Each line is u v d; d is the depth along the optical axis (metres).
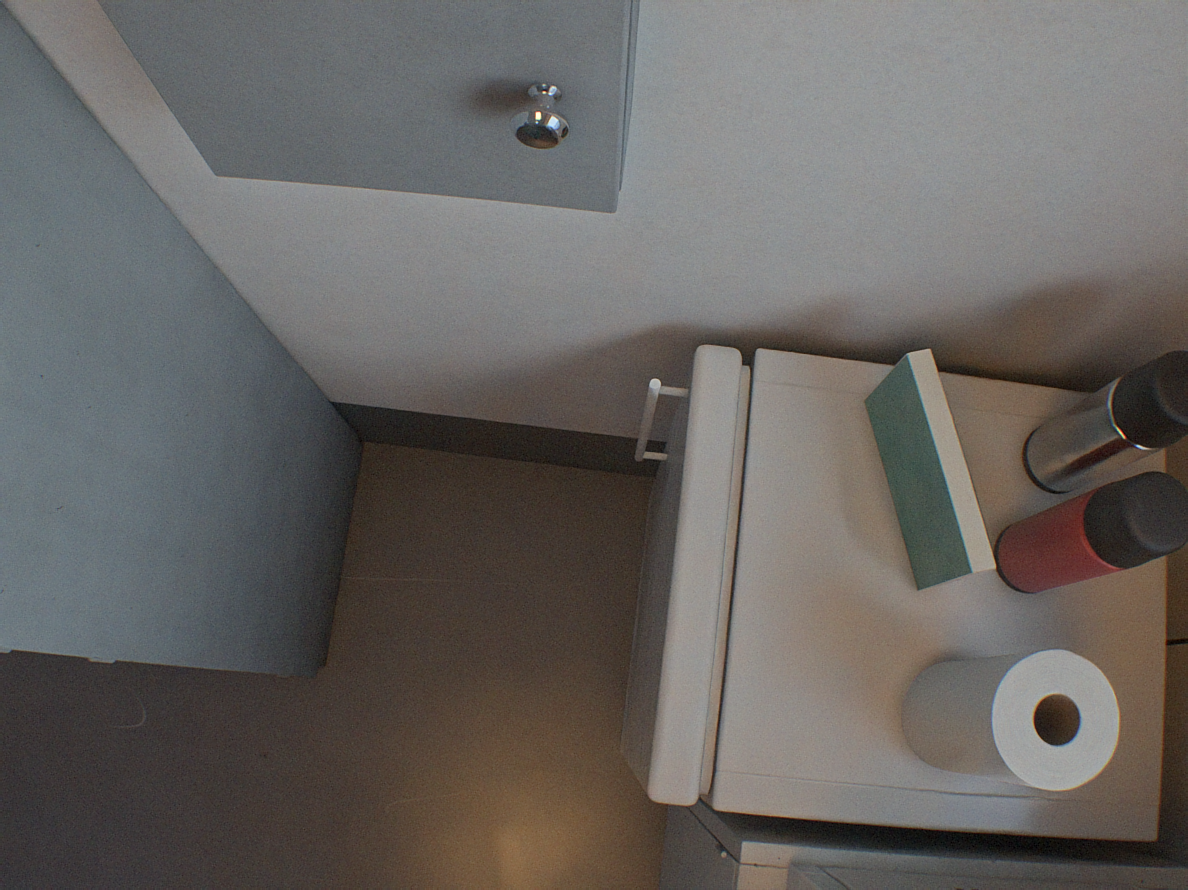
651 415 1.170
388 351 1.329
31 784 1.712
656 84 0.673
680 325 1.109
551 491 1.860
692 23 0.603
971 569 0.835
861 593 0.978
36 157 0.707
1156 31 0.533
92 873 1.673
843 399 1.029
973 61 0.595
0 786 1.709
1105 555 0.777
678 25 0.607
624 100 0.564
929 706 0.870
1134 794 0.924
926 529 0.921
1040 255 0.828
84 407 0.836
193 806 1.708
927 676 0.924
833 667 0.959
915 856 0.903
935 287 0.923
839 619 0.971
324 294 1.148
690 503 1.005
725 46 0.621
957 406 1.028
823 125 0.693
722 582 0.996
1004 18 0.550
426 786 1.723
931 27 0.571
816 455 1.013
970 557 0.838
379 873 1.683
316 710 1.755
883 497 1.002
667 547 1.115
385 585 1.814
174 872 1.677
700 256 0.932
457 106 0.572
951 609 0.973
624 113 0.594
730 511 1.015
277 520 1.410
